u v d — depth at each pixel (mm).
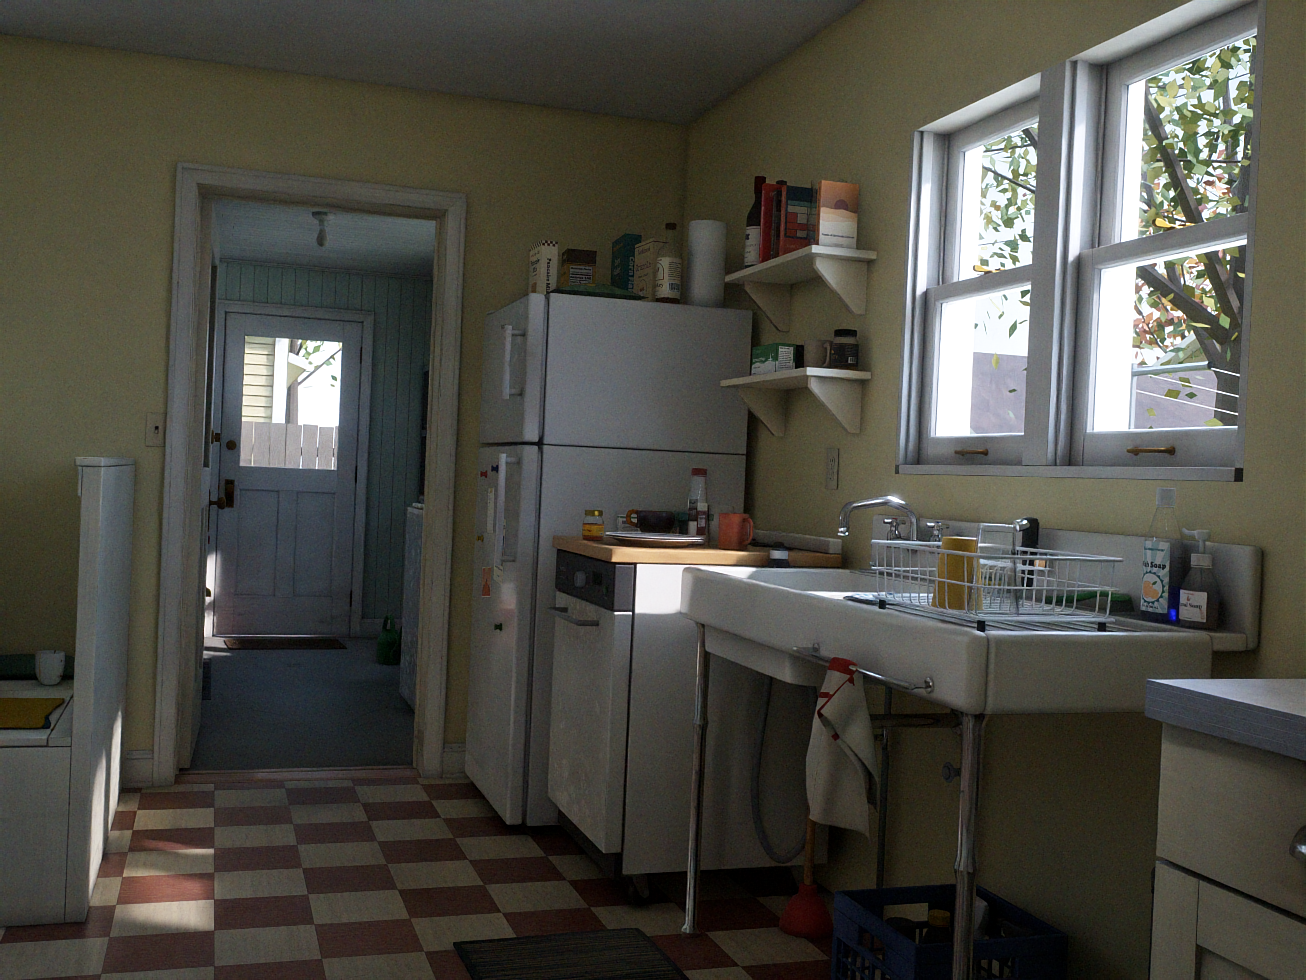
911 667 2169
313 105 4563
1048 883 2695
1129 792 2470
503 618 4144
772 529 4089
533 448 3991
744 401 3998
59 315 4330
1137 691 2101
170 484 4435
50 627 4345
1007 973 2819
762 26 3869
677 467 4135
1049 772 2706
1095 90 2770
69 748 3106
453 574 4755
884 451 3425
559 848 3919
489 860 3767
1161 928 1481
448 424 4721
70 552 4358
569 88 4577
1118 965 2481
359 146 4614
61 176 4321
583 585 3577
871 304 3524
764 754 3467
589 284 4130
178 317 4431
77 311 4346
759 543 3958
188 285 4438
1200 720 1404
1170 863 1488
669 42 4048
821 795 2287
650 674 3363
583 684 3573
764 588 2763
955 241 3323
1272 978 1326
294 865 3640
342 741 5295
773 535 3858
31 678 3880
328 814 4184
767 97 4260
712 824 3426
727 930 3269
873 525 3403
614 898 3478
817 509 3791
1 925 3071
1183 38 2550
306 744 5208
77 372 4351
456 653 4765
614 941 3141
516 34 4036
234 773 4648
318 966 2917
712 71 4316
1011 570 2810
